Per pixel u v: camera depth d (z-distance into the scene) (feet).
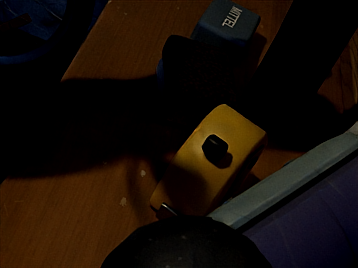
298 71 1.561
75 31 5.200
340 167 0.255
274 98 1.604
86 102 1.439
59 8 6.166
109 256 0.234
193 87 1.440
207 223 0.232
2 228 1.093
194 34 1.793
